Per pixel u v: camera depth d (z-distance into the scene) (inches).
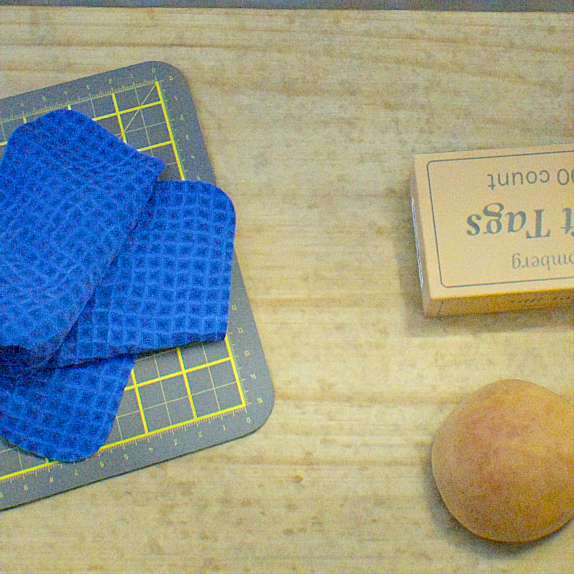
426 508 26.59
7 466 26.60
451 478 25.62
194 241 28.29
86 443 26.70
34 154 28.76
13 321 25.85
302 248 28.86
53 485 26.47
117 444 26.84
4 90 30.31
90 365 27.40
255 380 27.47
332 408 27.39
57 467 26.62
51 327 26.07
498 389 26.04
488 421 25.47
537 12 31.58
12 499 26.33
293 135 30.01
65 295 26.51
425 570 26.08
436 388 27.62
